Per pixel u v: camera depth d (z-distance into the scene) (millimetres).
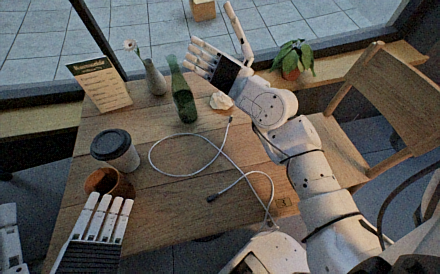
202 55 523
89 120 726
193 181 591
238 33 466
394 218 1221
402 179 1337
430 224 117
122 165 566
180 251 1166
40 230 819
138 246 511
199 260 1139
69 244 332
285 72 1093
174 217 541
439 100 643
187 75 832
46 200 877
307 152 404
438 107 644
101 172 525
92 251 337
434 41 1118
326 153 932
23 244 798
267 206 545
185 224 531
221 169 607
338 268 321
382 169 801
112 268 332
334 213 359
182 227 527
